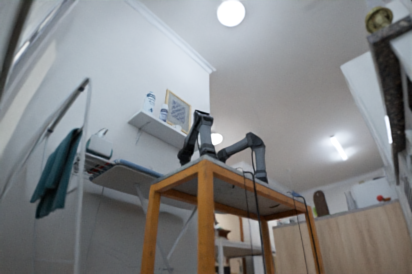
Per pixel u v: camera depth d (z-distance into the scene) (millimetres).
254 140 1312
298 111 3404
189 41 2380
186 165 718
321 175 5599
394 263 1454
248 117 3529
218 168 689
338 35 2271
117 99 1439
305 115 3488
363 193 1970
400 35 411
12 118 908
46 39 1126
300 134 3956
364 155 4691
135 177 998
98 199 1095
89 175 1002
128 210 1200
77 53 1320
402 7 1217
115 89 1458
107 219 1089
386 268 1482
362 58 1750
